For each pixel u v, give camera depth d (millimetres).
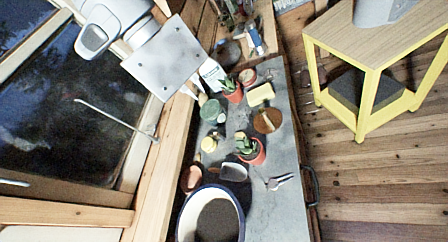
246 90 698
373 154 1041
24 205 332
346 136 1160
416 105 979
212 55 990
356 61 657
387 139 1043
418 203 857
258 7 1142
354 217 946
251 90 643
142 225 477
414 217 841
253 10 1141
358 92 1017
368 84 672
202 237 472
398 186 921
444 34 1172
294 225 401
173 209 568
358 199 974
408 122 1034
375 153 1038
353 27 718
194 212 505
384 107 1002
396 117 1075
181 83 309
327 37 760
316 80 1121
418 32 579
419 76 1123
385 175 968
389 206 901
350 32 713
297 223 400
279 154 501
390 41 611
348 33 716
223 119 657
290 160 477
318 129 1274
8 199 317
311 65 1014
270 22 989
